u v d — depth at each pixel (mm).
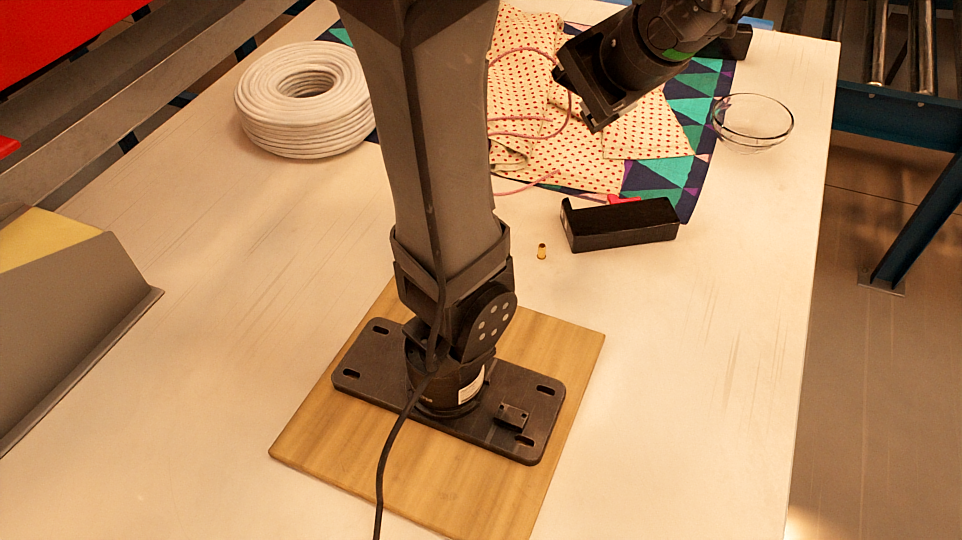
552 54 840
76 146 700
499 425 493
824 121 775
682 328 576
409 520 467
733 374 544
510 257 420
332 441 497
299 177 721
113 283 565
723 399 528
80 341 550
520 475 477
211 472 493
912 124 1468
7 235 552
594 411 522
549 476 476
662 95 812
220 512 473
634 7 488
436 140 306
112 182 719
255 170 730
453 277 376
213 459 500
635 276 618
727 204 682
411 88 259
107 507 477
